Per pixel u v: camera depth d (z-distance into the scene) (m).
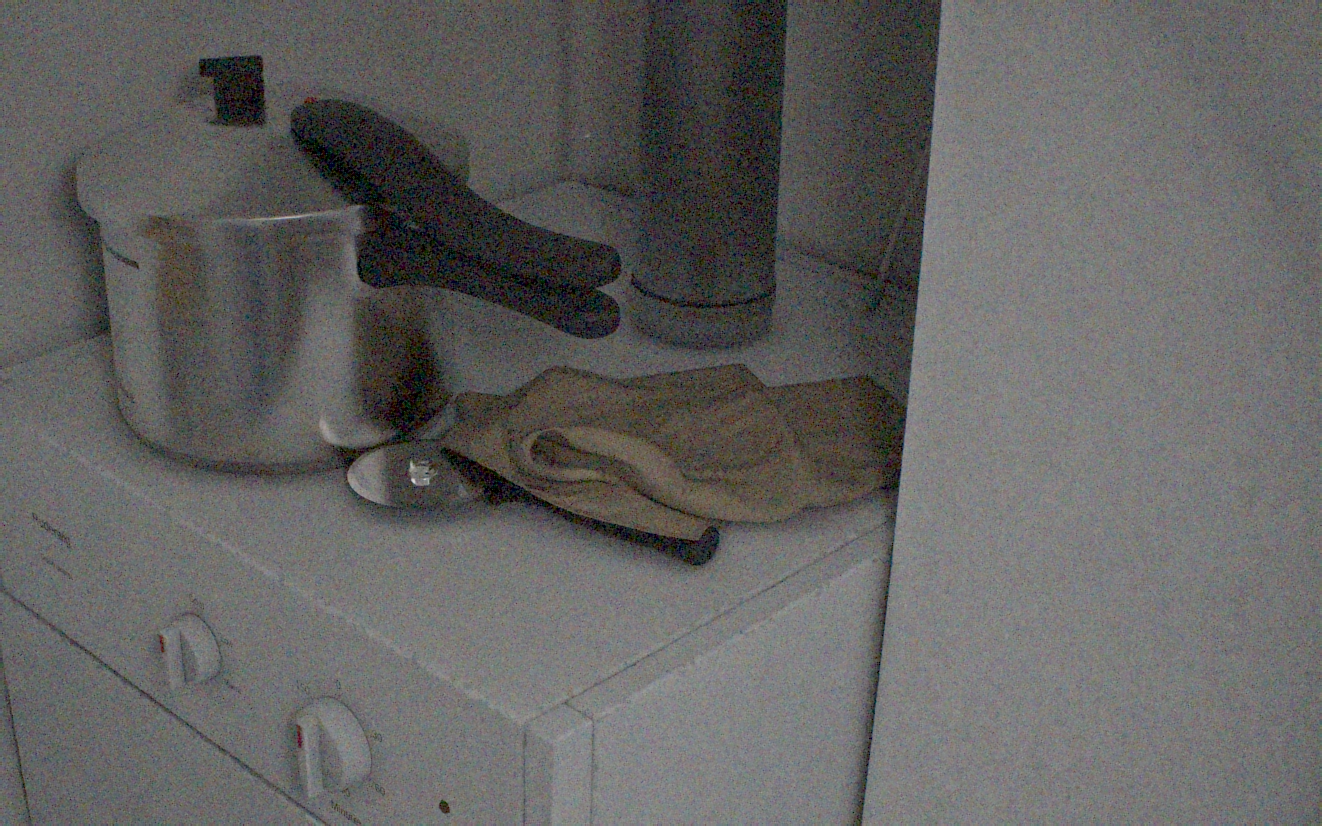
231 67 1.145
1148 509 0.901
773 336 1.314
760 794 1.053
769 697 1.021
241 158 1.080
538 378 1.171
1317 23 0.745
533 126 1.592
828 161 1.414
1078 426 0.917
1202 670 0.908
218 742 1.170
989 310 0.933
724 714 0.996
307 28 1.395
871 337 1.309
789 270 1.423
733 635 0.979
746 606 1.003
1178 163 0.822
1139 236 0.851
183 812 1.246
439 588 1.028
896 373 1.256
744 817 1.050
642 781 0.966
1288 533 0.844
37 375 1.292
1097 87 0.840
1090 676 0.964
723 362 1.277
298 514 1.106
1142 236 0.850
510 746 0.931
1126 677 0.946
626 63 1.536
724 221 1.250
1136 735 0.954
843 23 1.355
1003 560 0.983
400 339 1.132
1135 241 0.854
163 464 1.167
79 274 1.341
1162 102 0.816
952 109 0.906
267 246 1.069
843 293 1.381
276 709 1.098
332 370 1.114
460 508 1.106
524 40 1.548
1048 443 0.934
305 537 1.082
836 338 1.309
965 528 0.996
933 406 0.983
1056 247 0.889
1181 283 0.843
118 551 1.182
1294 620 0.857
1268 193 0.792
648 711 0.946
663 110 1.226
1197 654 0.907
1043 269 0.900
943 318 0.958
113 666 1.248
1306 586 0.846
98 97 1.296
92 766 1.335
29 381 1.283
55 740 1.370
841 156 1.402
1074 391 0.911
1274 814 0.902
